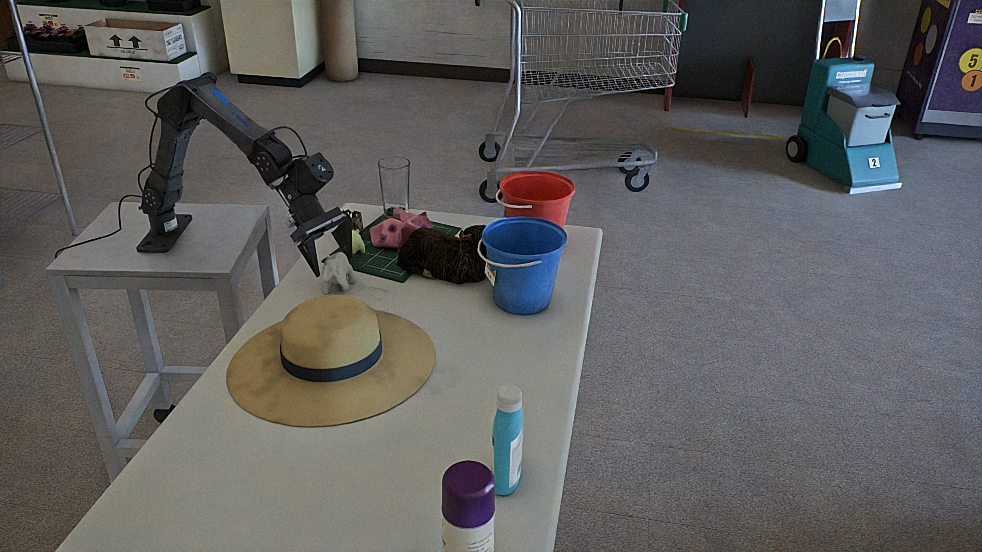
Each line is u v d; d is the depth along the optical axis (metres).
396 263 1.859
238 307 1.875
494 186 3.850
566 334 1.625
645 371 2.749
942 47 4.489
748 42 5.183
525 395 1.453
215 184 4.037
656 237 3.623
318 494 1.234
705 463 2.364
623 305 3.116
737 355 2.841
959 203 4.010
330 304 1.499
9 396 2.569
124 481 1.249
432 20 5.527
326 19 5.378
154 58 5.181
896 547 2.104
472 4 5.421
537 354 1.563
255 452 1.311
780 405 2.604
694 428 2.498
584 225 3.715
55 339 2.846
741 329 2.986
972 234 3.711
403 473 1.276
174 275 1.809
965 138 4.836
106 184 4.012
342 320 1.451
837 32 4.964
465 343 1.591
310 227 1.649
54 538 2.077
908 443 2.457
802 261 3.453
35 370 2.689
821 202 3.989
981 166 4.447
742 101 5.279
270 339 1.572
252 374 1.474
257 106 5.100
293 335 1.426
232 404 1.415
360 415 1.389
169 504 1.210
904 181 4.241
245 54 5.353
